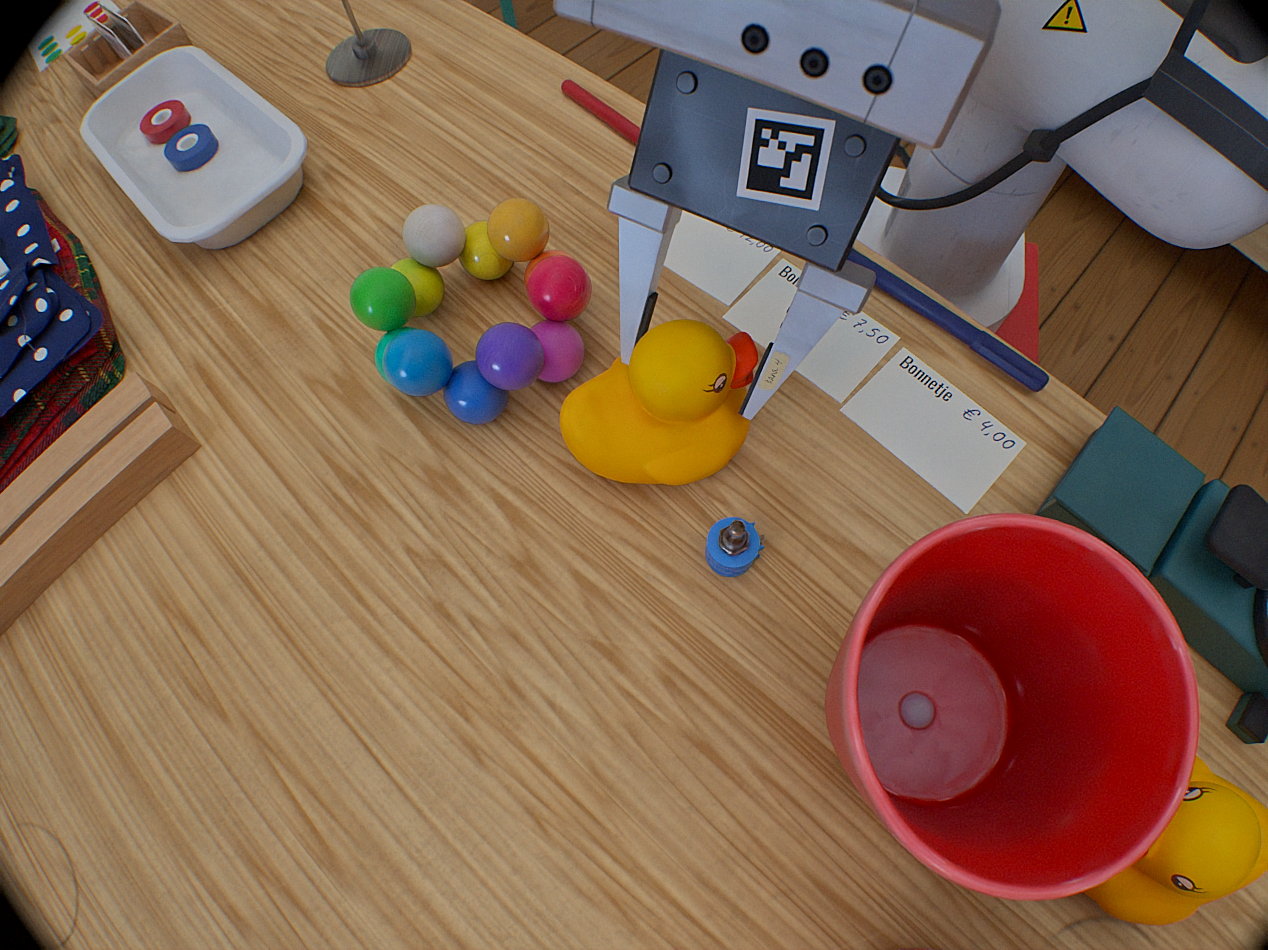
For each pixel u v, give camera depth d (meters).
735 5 0.122
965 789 0.247
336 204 0.373
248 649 0.283
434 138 0.389
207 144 0.382
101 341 0.331
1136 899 0.208
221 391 0.331
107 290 0.360
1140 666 0.192
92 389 0.327
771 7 0.120
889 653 0.267
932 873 0.244
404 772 0.263
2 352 0.293
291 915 0.244
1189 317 1.211
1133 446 0.277
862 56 0.120
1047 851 0.180
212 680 0.278
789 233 0.200
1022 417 0.311
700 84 0.185
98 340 0.331
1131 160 0.247
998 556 0.212
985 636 0.260
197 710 0.274
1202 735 0.256
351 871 0.250
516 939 0.240
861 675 0.265
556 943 0.240
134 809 0.258
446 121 0.394
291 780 0.263
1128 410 1.142
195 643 0.284
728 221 0.205
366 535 0.300
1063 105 0.259
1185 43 0.211
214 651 0.283
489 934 0.241
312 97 0.410
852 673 0.180
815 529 0.295
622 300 0.259
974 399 0.315
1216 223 0.238
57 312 0.309
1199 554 0.254
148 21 0.443
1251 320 1.207
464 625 0.284
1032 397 0.315
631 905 0.244
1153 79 0.222
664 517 0.299
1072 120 0.254
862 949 0.235
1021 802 0.219
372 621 0.286
